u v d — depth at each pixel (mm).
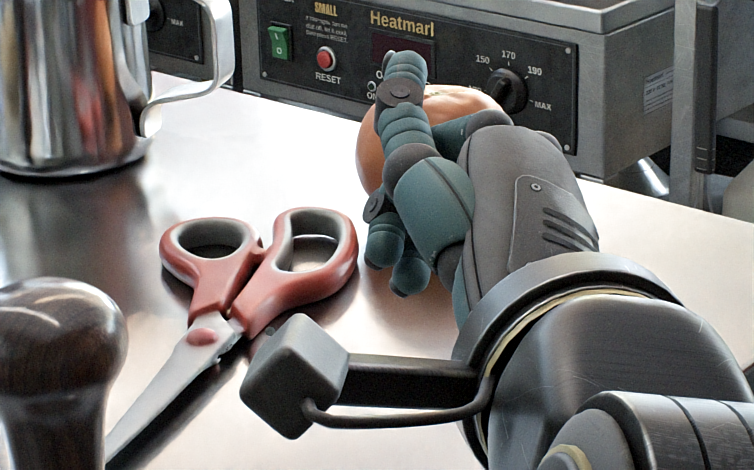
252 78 2492
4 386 456
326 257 722
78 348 456
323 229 736
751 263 706
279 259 694
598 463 385
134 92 808
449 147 559
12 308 460
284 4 2406
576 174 2820
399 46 2297
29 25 778
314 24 2382
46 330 455
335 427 414
